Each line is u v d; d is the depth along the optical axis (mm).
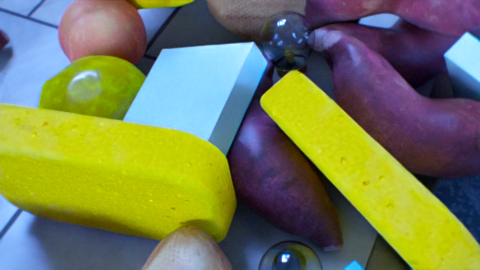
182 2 538
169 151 378
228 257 478
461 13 477
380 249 473
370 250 476
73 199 441
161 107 486
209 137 437
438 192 505
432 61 532
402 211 349
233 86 458
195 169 379
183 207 405
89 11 557
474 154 448
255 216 500
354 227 489
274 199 449
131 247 488
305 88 412
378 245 475
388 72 468
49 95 502
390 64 514
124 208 433
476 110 457
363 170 370
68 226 503
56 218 493
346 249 478
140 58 589
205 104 461
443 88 571
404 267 463
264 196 450
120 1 568
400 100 460
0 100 593
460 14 478
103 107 496
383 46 511
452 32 491
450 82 524
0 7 680
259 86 498
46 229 502
